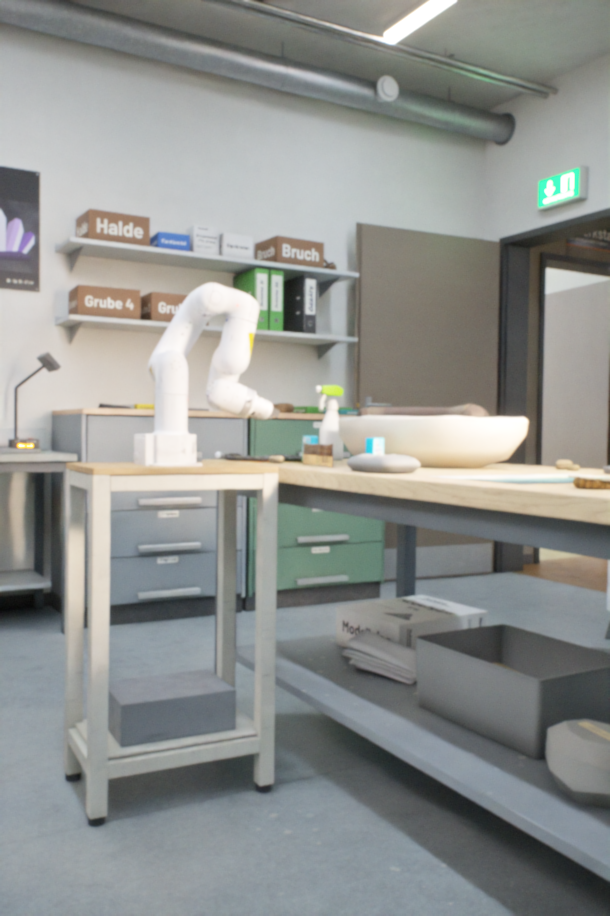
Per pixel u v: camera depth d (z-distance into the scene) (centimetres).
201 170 451.3
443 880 166.9
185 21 432.7
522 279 540.0
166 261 432.3
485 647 215.6
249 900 158.8
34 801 199.6
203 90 450.4
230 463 220.7
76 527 209.1
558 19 425.4
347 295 498.9
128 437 376.0
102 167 425.1
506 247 532.5
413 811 197.1
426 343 505.3
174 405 203.8
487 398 525.9
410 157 518.3
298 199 480.8
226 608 227.8
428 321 505.4
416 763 172.6
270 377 475.4
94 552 185.0
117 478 187.0
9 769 218.1
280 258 444.6
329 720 258.3
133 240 406.0
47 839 181.3
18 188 405.0
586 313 673.2
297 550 420.4
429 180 526.0
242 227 464.1
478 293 520.5
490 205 544.0
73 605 209.3
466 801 202.9
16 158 404.6
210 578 397.6
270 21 431.4
